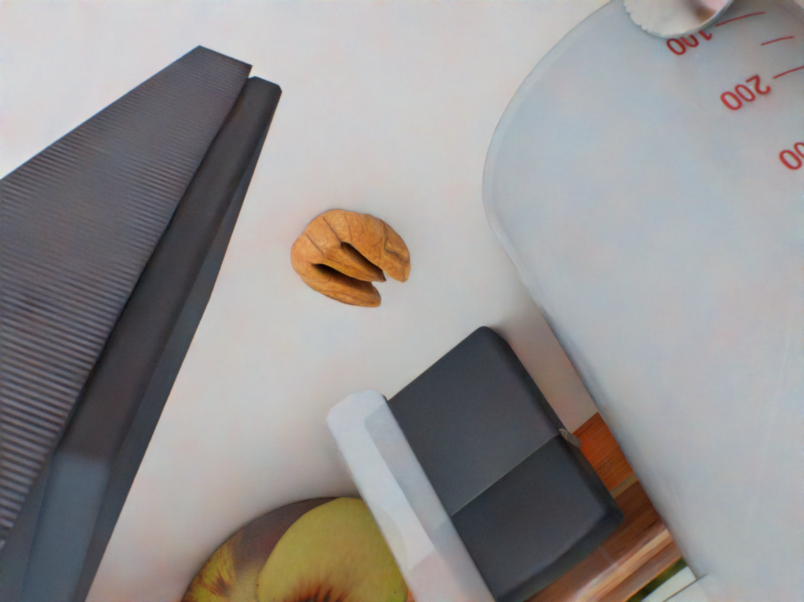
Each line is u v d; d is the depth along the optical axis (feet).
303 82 0.669
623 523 1.047
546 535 0.857
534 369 1.029
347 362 0.891
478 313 0.925
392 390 0.948
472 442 0.907
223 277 0.758
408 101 0.720
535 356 1.014
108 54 0.593
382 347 0.898
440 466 0.913
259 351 0.831
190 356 0.800
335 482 1.012
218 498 0.946
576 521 0.849
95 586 0.958
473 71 0.726
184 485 0.910
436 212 0.810
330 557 0.951
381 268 0.782
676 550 1.047
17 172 0.168
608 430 1.128
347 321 0.854
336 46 0.661
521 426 0.893
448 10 0.680
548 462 0.874
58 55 0.579
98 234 0.164
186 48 0.613
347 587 0.973
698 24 0.667
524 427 0.892
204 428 0.868
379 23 0.663
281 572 0.902
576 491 0.857
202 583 0.935
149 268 0.167
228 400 0.856
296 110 0.682
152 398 0.169
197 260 0.172
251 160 0.202
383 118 0.720
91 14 0.570
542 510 0.864
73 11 0.564
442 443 0.919
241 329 0.804
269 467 0.947
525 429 0.891
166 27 0.598
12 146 0.605
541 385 1.056
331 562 0.953
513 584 0.857
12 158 0.611
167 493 0.907
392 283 0.846
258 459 0.931
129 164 0.180
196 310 0.206
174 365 0.199
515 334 0.973
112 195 0.172
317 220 0.741
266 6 0.618
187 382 0.819
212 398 0.846
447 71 0.716
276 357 0.845
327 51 0.660
